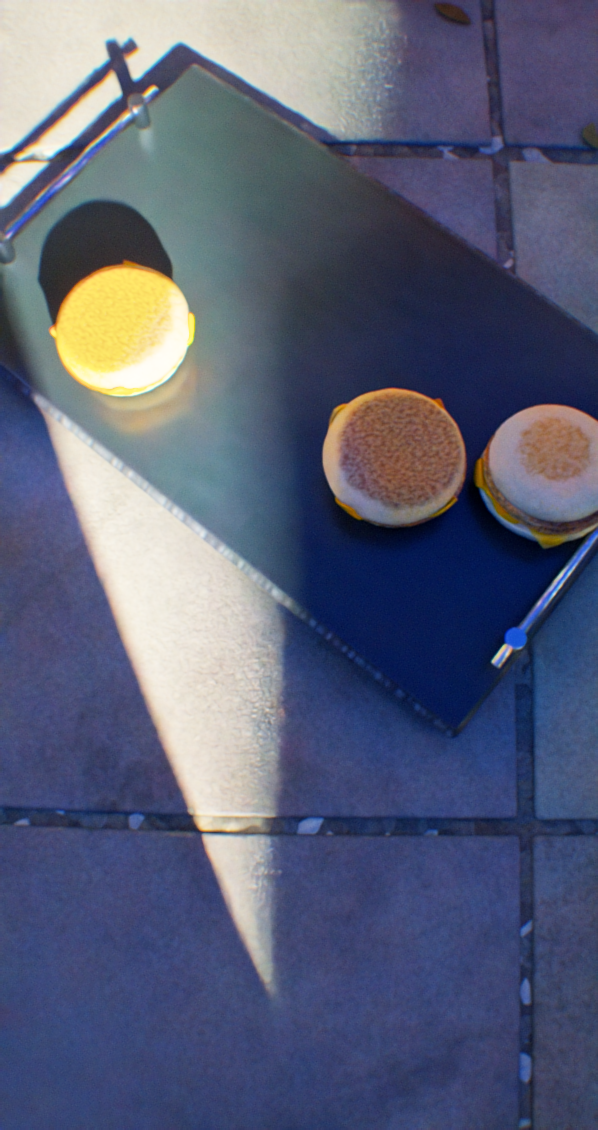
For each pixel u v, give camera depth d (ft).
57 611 2.331
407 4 2.727
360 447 2.128
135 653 2.306
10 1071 2.089
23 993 2.130
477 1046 2.093
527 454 2.111
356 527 2.263
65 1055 2.098
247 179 2.480
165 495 2.284
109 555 2.361
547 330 2.371
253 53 2.690
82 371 2.208
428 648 2.203
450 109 2.636
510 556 2.249
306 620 2.230
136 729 2.266
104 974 2.139
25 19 2.739
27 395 2.368
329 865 2.190
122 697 2.283
